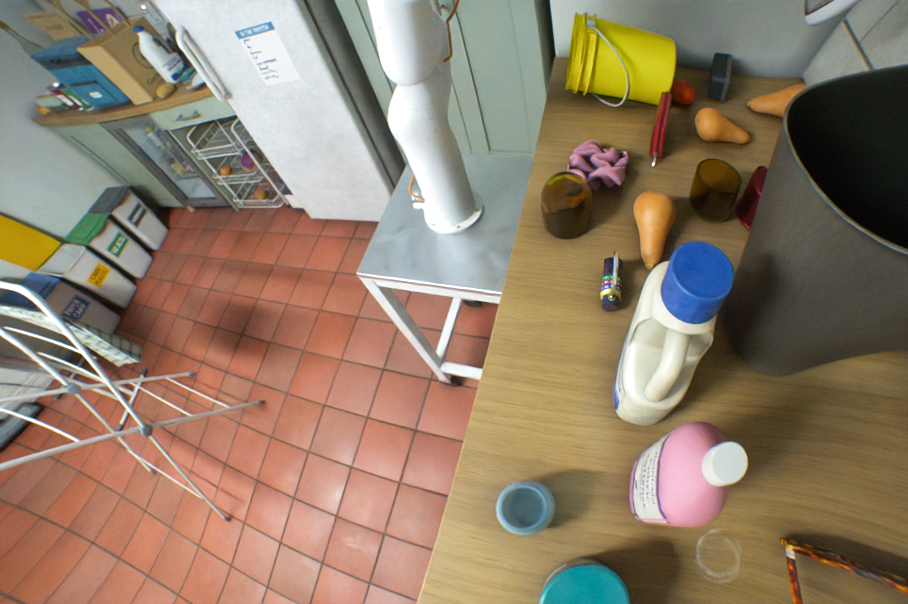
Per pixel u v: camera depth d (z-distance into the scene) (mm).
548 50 1207
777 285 348
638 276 578
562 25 837
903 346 279
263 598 1216
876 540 351
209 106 1486
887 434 390
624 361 425
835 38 641
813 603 338
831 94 315
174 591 1281
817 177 379
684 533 397
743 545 371
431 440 1424
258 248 2106
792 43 691
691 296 282
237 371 1744
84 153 2055
